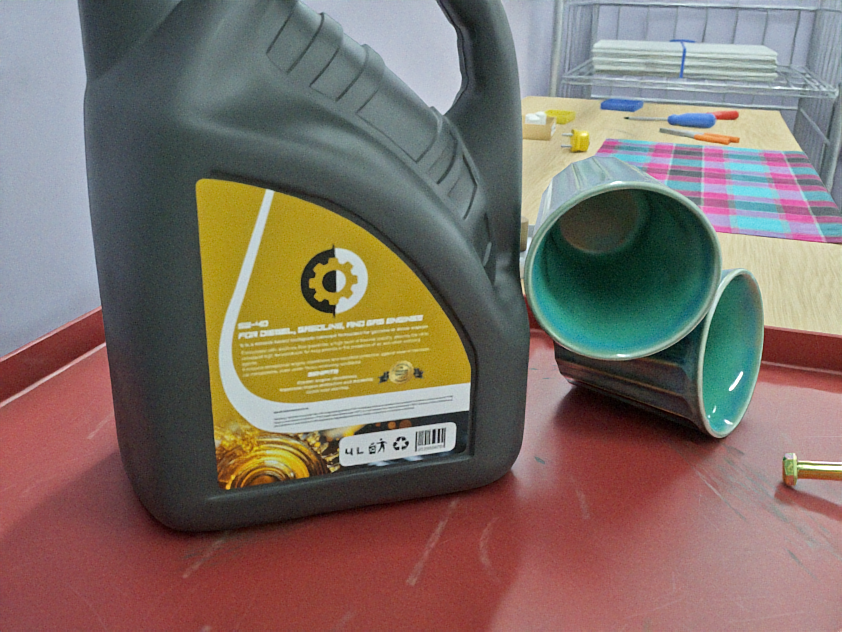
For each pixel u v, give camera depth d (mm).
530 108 1901
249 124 311
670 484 422
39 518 383
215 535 374
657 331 426
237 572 351
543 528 385
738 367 497
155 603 333
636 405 481
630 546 374
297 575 350
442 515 392
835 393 523
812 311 725
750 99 2708
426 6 1266
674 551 371
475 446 390
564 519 392
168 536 373
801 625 330
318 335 346
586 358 482
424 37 1277
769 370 552
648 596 343
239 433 351
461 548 370
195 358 332
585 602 339
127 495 402
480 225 389
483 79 380
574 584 349
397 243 340
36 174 547
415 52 1246
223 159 306
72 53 563
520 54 1984
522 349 389
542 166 1286
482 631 323
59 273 580
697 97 2755
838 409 502
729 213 1036
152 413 340
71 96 568
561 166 1290
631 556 367
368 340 354
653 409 470
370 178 328
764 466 440
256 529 379
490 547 371
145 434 347
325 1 927
